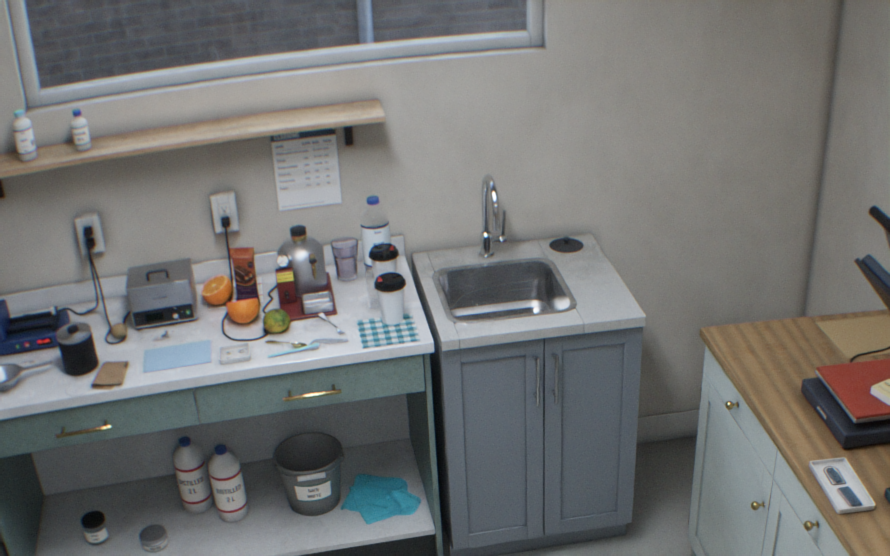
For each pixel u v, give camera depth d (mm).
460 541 3861
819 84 3743
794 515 3038
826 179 3944
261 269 3670
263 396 3321
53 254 3448
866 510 2796
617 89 3596
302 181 3527
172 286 3353
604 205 3853
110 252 3501
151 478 4047
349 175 3560
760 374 3264
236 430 4027
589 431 3721
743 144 3827
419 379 3423
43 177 3283
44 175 3280
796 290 4261
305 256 3463
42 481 3937
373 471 4078
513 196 3751
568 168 3735
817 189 4006
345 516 3887
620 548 4054
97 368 3252
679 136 3754
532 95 3542
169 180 3409
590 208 3848
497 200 3485
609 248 3963
